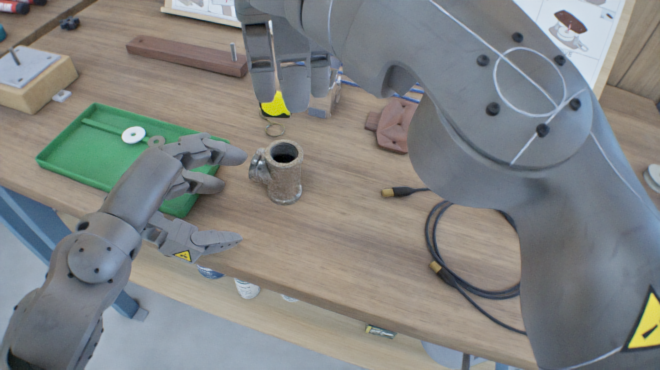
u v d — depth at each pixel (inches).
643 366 3.78
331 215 17.84
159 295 48.30
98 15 28.93
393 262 16.47
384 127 21.70
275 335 37.59
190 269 41.44
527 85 4.76
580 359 4.31
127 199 11.18
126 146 19.46
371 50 5.69
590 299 4.29
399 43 5.34
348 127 22.13
